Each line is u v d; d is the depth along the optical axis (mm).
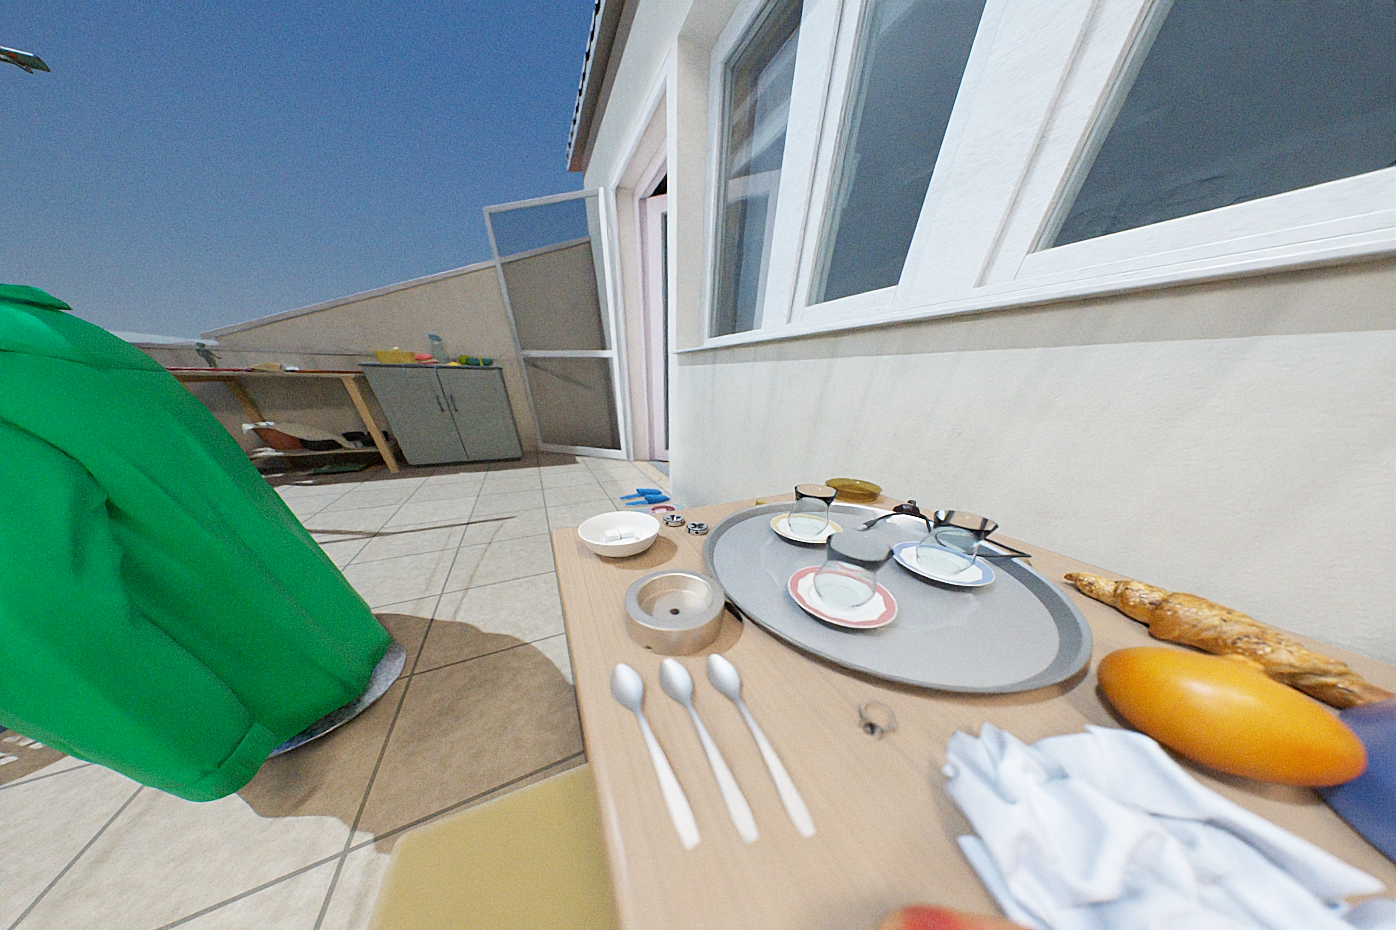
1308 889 130
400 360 2010
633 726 202
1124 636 283
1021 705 220
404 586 1028
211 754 346
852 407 707
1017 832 135
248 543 451
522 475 2180
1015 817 137
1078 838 137
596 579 347
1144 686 189
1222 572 348
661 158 1450
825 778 177
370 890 425
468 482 2019
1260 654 239
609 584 339
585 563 376
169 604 369
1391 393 263
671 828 157
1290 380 297
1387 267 255
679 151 1106
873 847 152
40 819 485
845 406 723
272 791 523
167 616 368
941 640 270
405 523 1456
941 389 548
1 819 484
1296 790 176
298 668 482
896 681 232
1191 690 176
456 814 306
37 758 560
